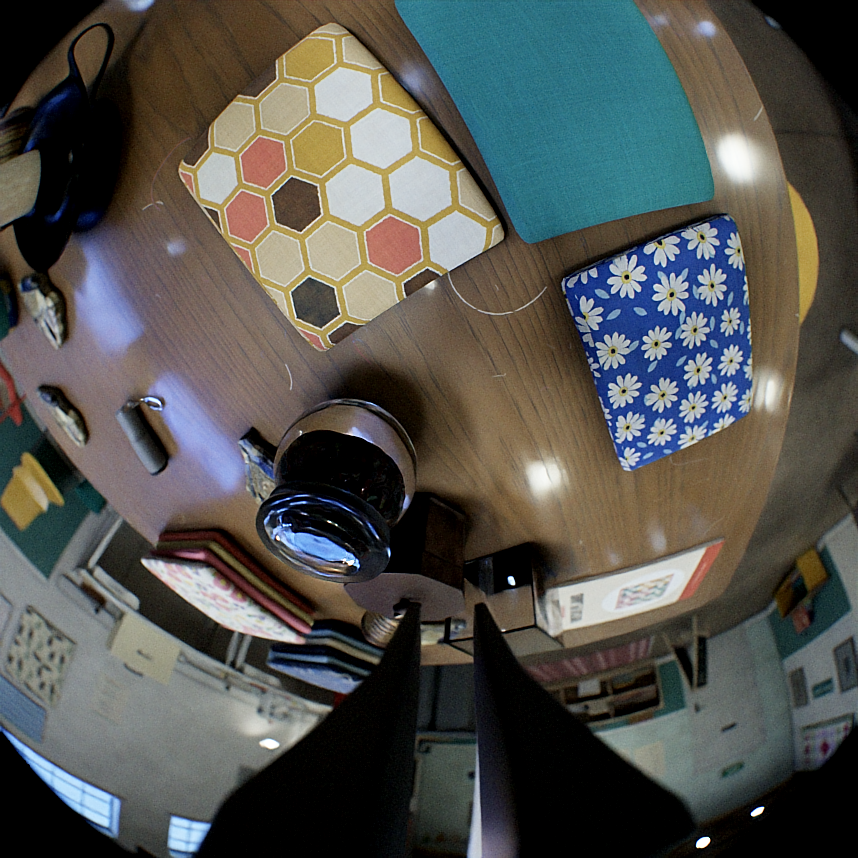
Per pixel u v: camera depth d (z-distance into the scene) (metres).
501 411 0.193
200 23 0.058
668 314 0.134
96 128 0.079
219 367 0.191
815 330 0.705
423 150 0.107
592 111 0.086
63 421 0.232
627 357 0.151
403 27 0.078
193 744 1.423
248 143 0.103
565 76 0.079
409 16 0.068
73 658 0.997
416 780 3.177
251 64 0.085
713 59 0.051
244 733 1.905
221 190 0.116
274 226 0.128
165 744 1.211
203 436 0.230
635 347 0.147
